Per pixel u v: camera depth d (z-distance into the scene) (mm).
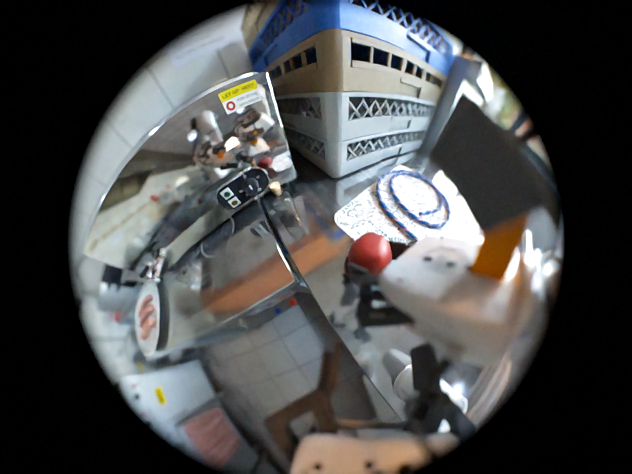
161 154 85
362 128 201
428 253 86
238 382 686
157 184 107
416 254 95
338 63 81
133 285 243
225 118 111
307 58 143
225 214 245
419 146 345
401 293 72
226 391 628
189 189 154
